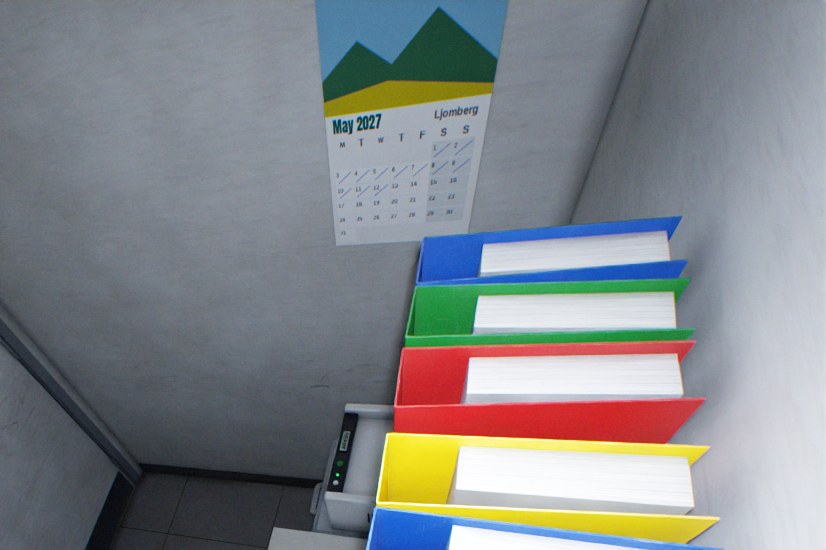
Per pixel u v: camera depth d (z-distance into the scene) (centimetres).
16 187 128.2
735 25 45.6
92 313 165.9
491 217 105.9
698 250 46.5
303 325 147.5
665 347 40.3
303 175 107.6
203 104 99.6
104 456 241.5
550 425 42.6
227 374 178.2
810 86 34.1
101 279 150.6
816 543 28.0
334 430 194.0
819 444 28.8
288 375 170.4
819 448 28.8
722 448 38.2
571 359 42.8
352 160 102.1
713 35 49.8
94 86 101.5
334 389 171.2
